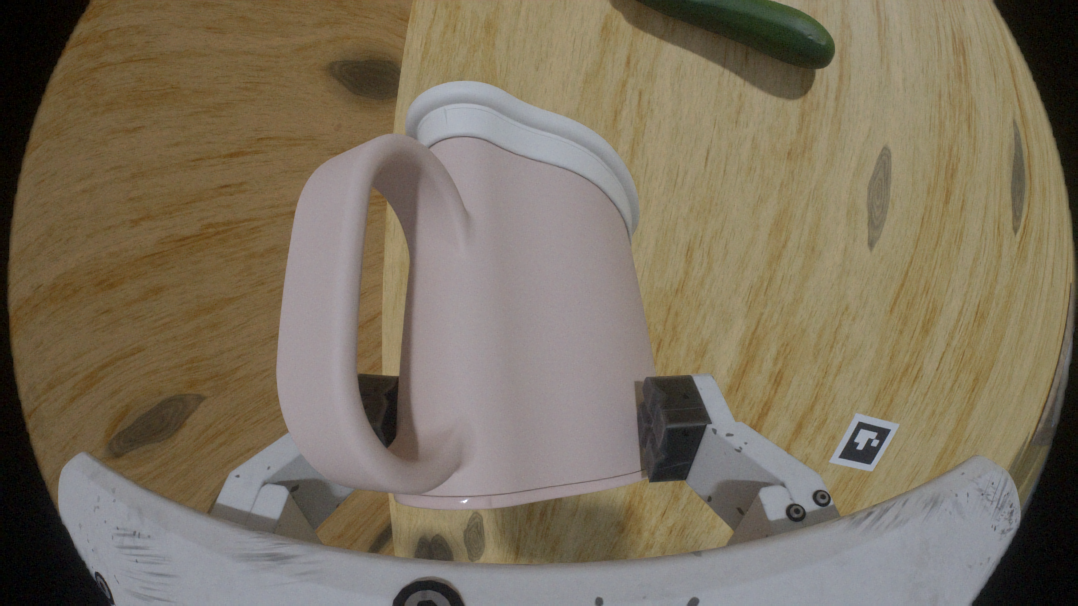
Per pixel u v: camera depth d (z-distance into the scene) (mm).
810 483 61
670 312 419
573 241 105
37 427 90
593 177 119
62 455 124
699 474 81
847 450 387
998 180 251
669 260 406
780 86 328
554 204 106
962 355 313
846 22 284
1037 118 165
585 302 100
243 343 333
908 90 278
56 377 135
